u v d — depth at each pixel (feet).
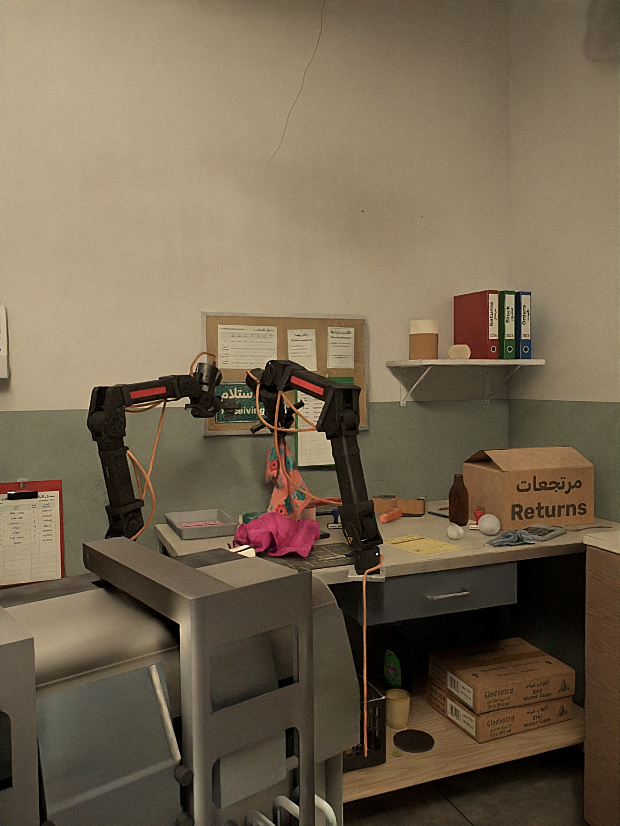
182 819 1.715
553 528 6.831
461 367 8.888
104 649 1.735
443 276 8.741
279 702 1.894
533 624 8.824
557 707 7.284
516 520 7.042
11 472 7.007
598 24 7.551
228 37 7.639
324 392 5.591
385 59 8.336
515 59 8.858
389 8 8.330
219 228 7.684
